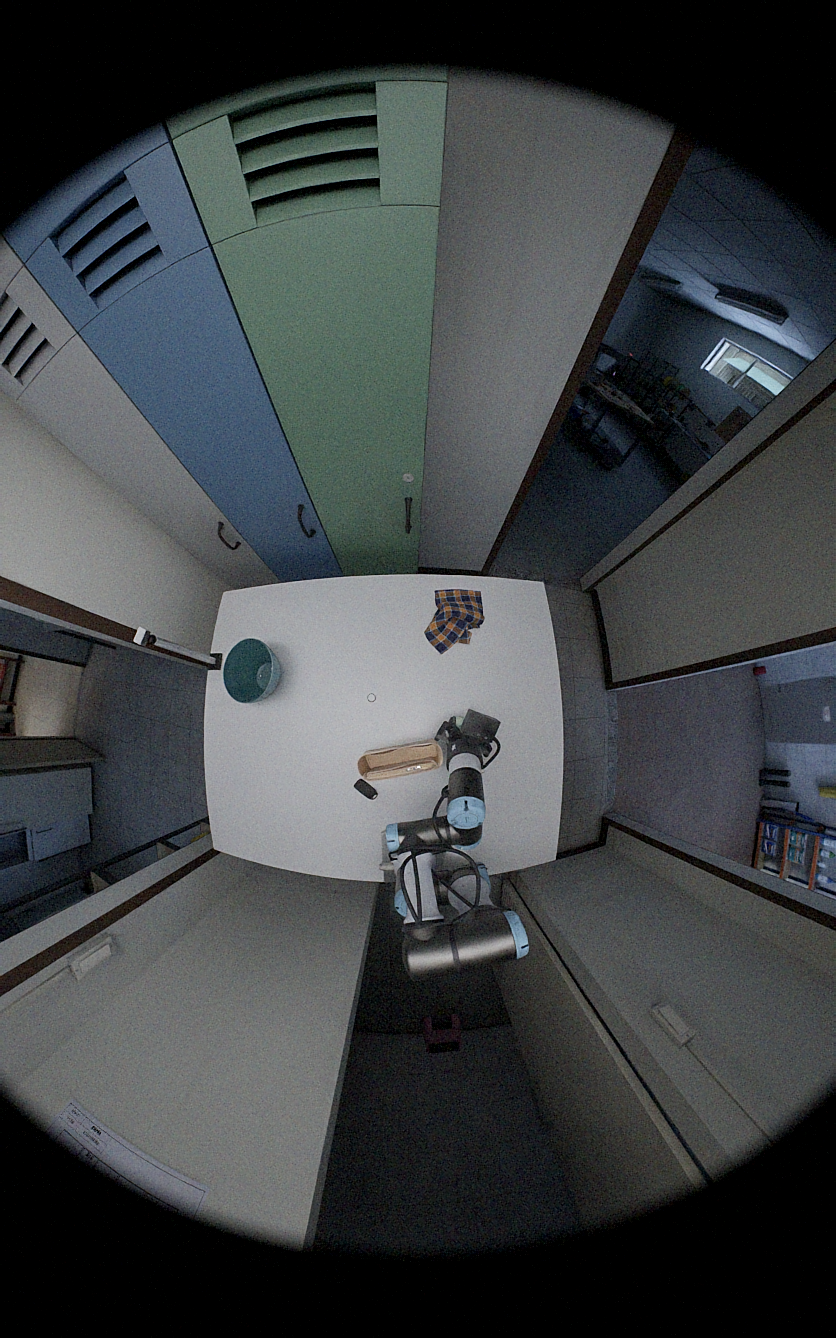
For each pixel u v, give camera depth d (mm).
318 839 583
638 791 1360
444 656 711
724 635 609
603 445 2107
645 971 279
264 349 159
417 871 297
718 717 1501
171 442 250
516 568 1716
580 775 1400
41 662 1363
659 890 608
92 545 294
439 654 712
